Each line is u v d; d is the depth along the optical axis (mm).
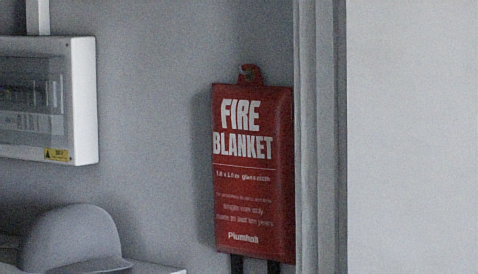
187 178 2147
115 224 2282
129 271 2159
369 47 1709
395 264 1717
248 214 2022
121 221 2270
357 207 1751
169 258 2197
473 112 1610
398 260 1713
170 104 2156
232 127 2020
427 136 1661
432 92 1649
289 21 1962
